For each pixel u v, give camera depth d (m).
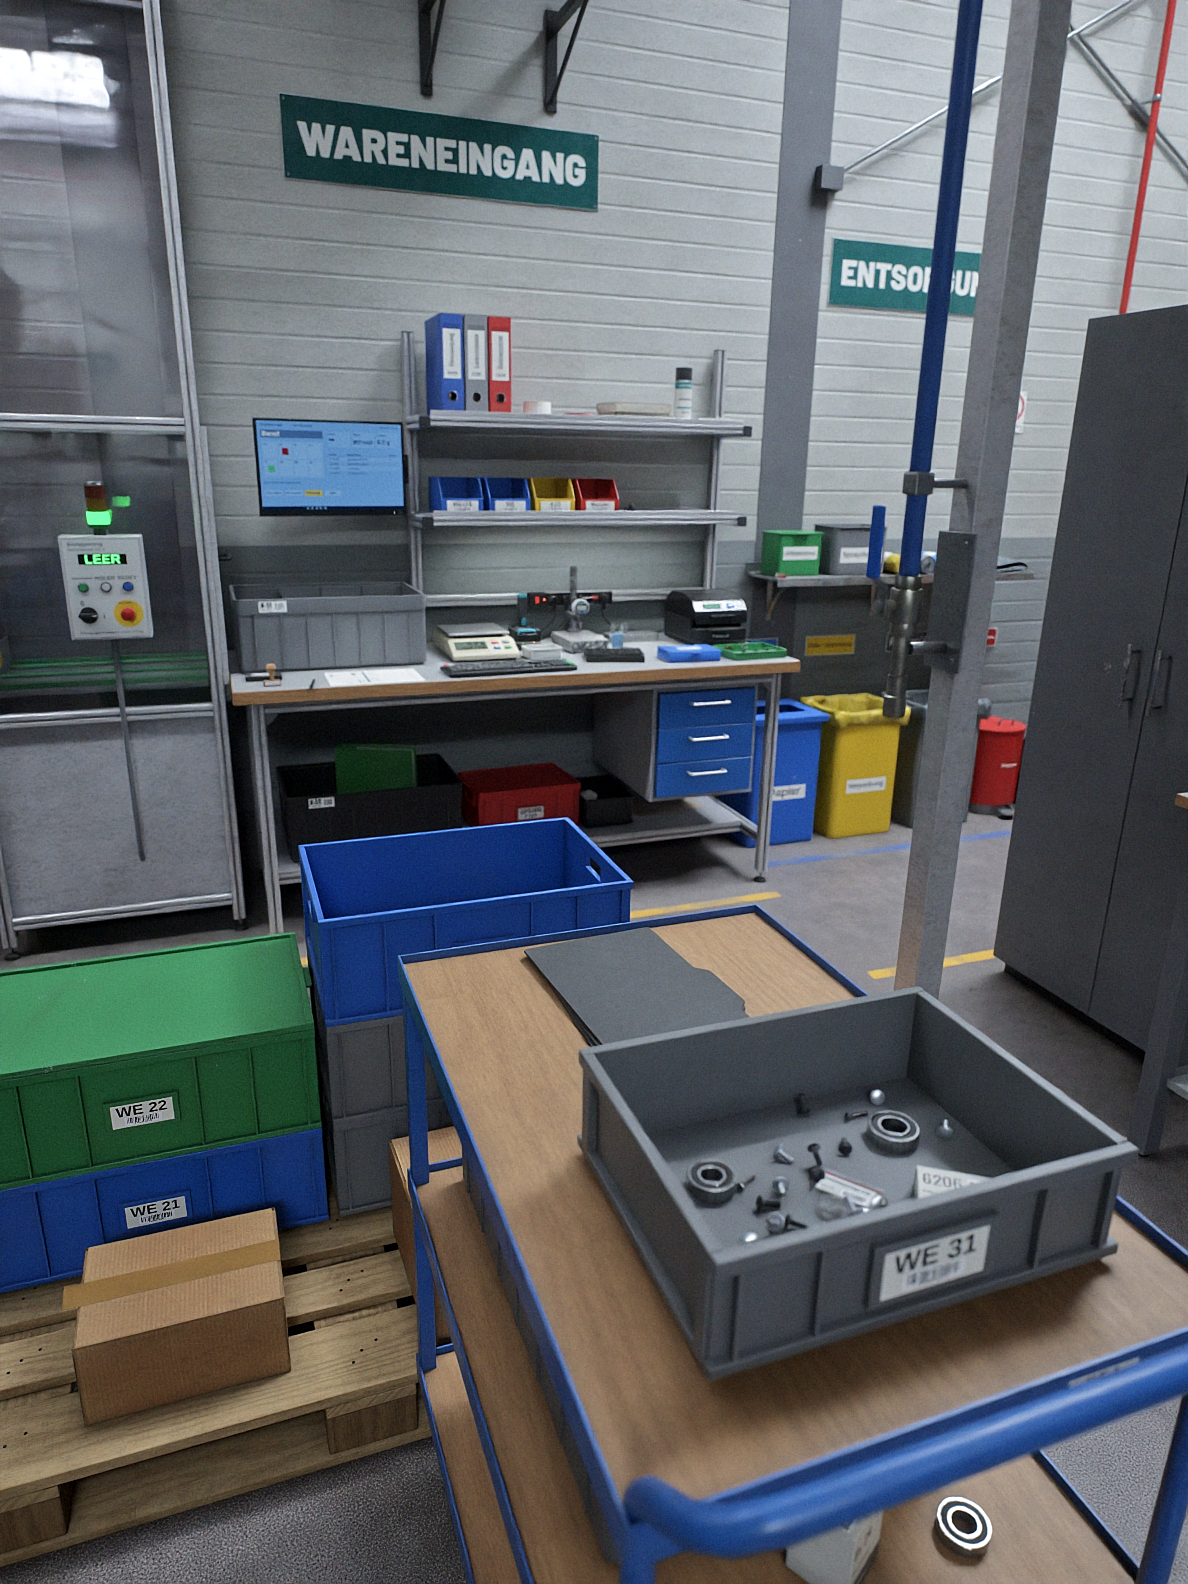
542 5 3.502
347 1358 1.703
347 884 2.216
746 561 4.383
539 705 4.249
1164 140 4.461
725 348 4.077
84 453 3.424
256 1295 1.633
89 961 2.074
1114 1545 1.017
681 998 1.319
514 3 3.471
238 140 3.315
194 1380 1.618
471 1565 1.334
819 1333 0.803
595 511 3.783
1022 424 4.654
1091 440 2.772
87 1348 1.537
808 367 4.219
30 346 3.285
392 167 3.484
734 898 3.876
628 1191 0.931
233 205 3.363
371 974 1.884
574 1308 0.851
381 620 3.451
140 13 3.134
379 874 2.235
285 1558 1.534
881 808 4.551
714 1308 0.763
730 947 1.486
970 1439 0.610
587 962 1.409
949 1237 0.822
